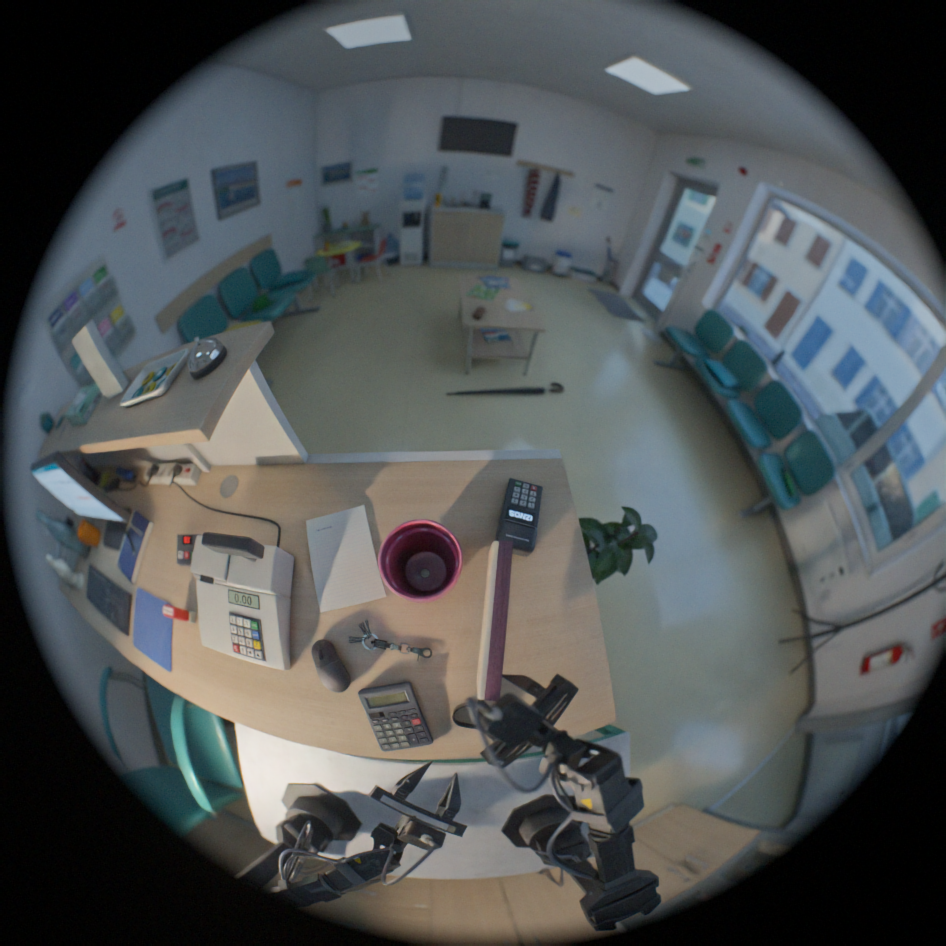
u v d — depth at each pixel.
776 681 0.843
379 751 0.298
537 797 0.312
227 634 0.321
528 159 2.314
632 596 1.246
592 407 2.003
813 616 0.987
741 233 1.459
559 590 0.541
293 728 0.277
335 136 1.544
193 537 0.410
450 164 2.315
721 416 2.296
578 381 2.158
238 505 0.517
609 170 2.364
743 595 1.260
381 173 2.243
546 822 0.231
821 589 0.993
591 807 0.112
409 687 0.374
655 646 1.089
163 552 0.375
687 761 0.643
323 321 2.276
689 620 1.171
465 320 1.655
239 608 0.351
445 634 0.463
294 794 0.195
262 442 0.525
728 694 0.870
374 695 0.353
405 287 2.823
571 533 0.619
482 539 0.586
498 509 0.631
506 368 2.112
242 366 0.332
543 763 0.178
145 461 0.459
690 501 1.643
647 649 1.080
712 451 1.981
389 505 0.597
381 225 2.925
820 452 1.127
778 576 1.345
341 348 2.041
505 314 1.772
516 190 2.733
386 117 1.513
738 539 1.509
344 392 1.763
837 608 0.772
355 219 2.740
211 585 0.348
